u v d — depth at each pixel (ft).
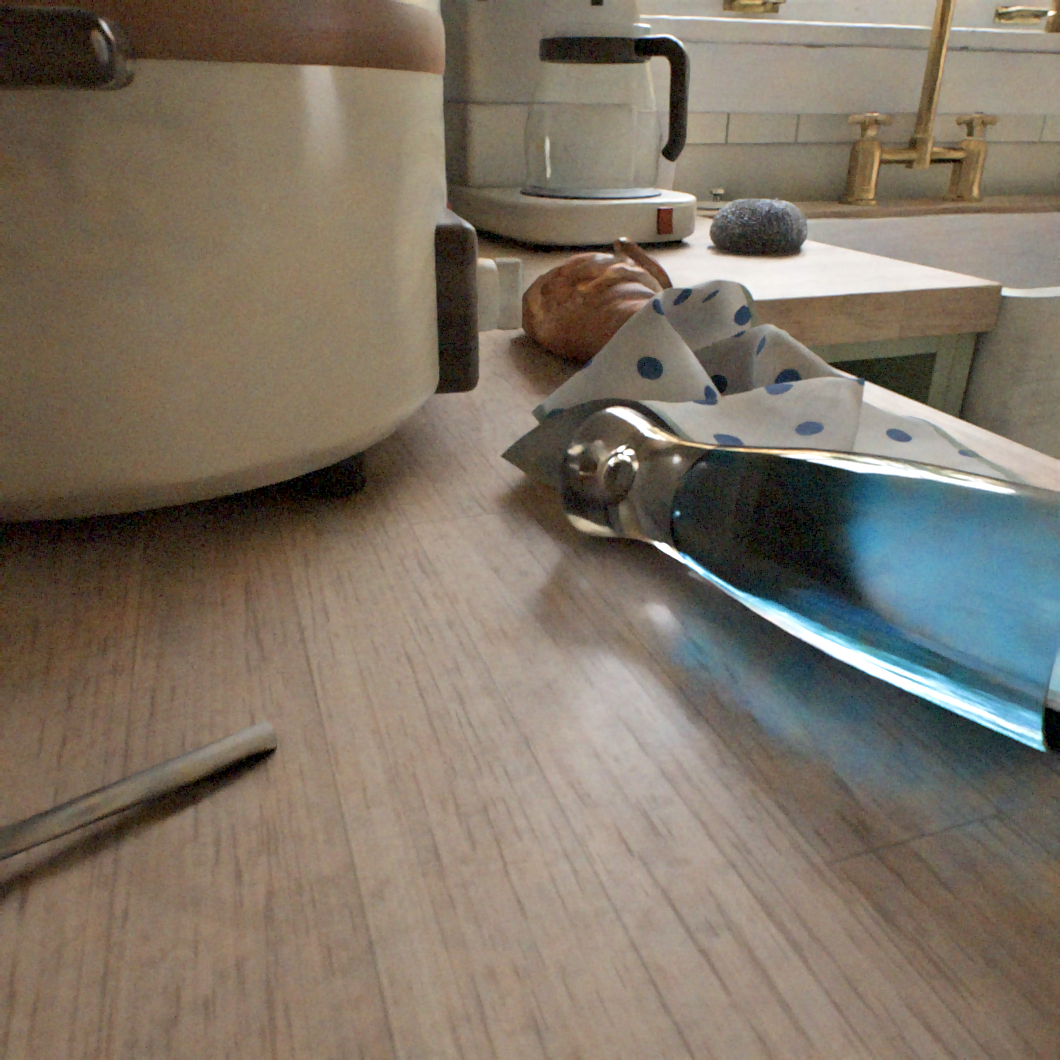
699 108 3.945
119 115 0.715
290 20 0.768
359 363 0.937
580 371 1.106
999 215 4.110
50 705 0.665
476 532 0.939
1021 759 0.617
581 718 0.655
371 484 1.055
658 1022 0.438
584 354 1.476
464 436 1.211
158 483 0.846
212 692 0.681
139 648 0.735
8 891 0.508
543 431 1.035
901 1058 0.422
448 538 0.925
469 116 2.972
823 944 0.479
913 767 0.608
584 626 0.770
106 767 0.603
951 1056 0.423
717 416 1.016
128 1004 0.445
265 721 0.621
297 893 0.508
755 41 3.853
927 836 0.551
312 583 0.836
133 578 0.843
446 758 0.614
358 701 0.671
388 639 0.750
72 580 0.839
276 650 0.733
